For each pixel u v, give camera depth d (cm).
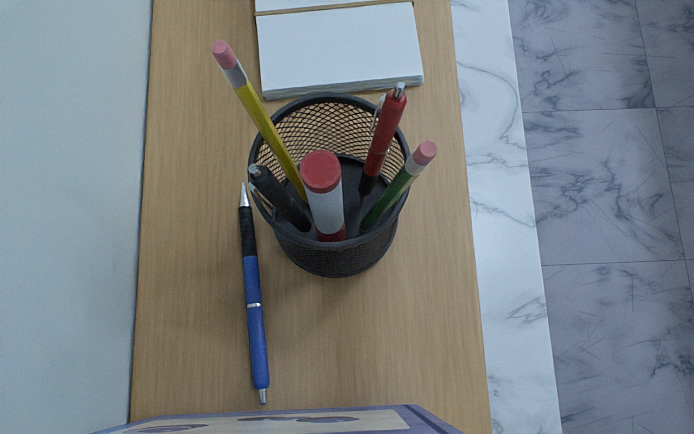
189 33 41.1
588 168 178.5
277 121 29.2
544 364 85.7
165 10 41.5
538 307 87.9
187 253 36.9
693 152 180.1
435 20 41.5
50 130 27.0
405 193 27.8
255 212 37.7
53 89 27.4
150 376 35.0
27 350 24.3
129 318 35.7
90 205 30.9
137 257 37.4
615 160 179.3
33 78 25.6
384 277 36.6
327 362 35.2
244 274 35.7
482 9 101.3
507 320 87.3
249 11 41.6
